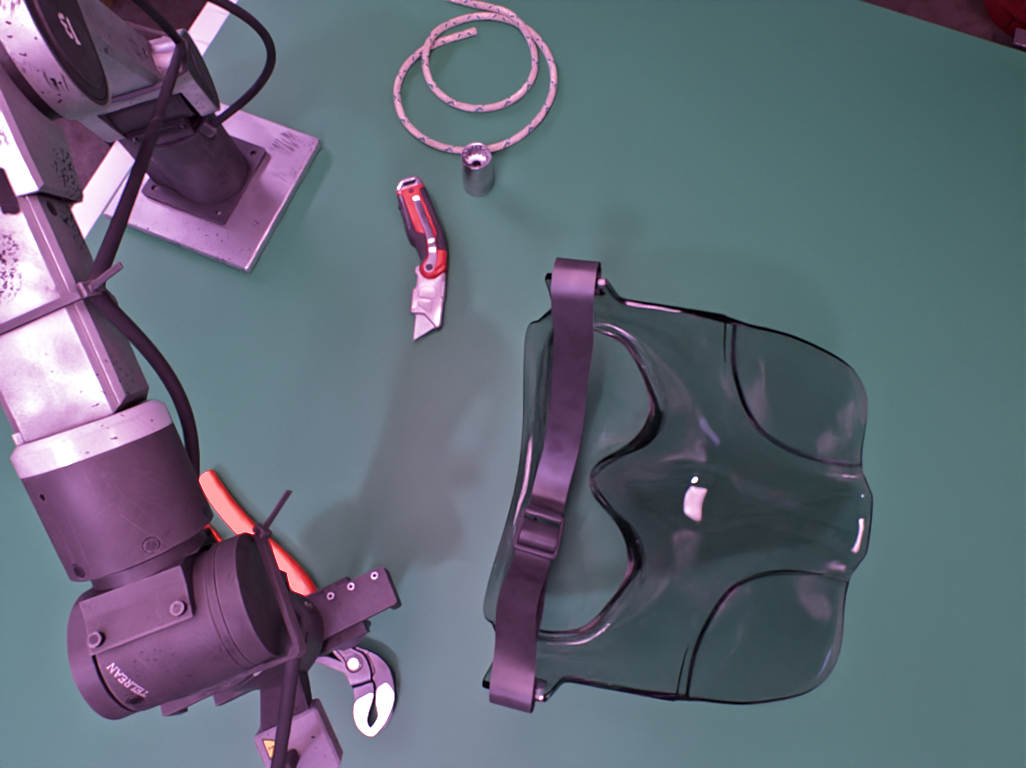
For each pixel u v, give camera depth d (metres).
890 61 0.701
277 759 0.299
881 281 0.631
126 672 0.261
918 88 0.692
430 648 0.537
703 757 0.518
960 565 0.560
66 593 0.545
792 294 0.626
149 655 0.262
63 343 0.253
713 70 0.695
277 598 0.290
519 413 0.591
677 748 0.519
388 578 0.423
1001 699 0.532
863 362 0.609
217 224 0.626
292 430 0.584
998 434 0.592
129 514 0.256
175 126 0.530
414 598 0.547
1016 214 0.653
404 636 0.539
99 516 0.251
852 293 0.627
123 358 0.274
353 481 0.573
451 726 0.522
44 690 0.525
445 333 0.611
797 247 0.640
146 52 0.455
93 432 0.249
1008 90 0.693
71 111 0.272
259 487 0.570
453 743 0.518
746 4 0.719
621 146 0.668
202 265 0.627
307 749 0.358
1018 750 0.522
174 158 0.558
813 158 0.667
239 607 0.268
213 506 0.554
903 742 0.523
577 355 0.466
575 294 0.433
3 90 0.240
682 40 0.705
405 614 0.544
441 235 0.616
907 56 0.703
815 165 0.665
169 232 0.623
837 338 0.615
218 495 0.554
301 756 0.357
